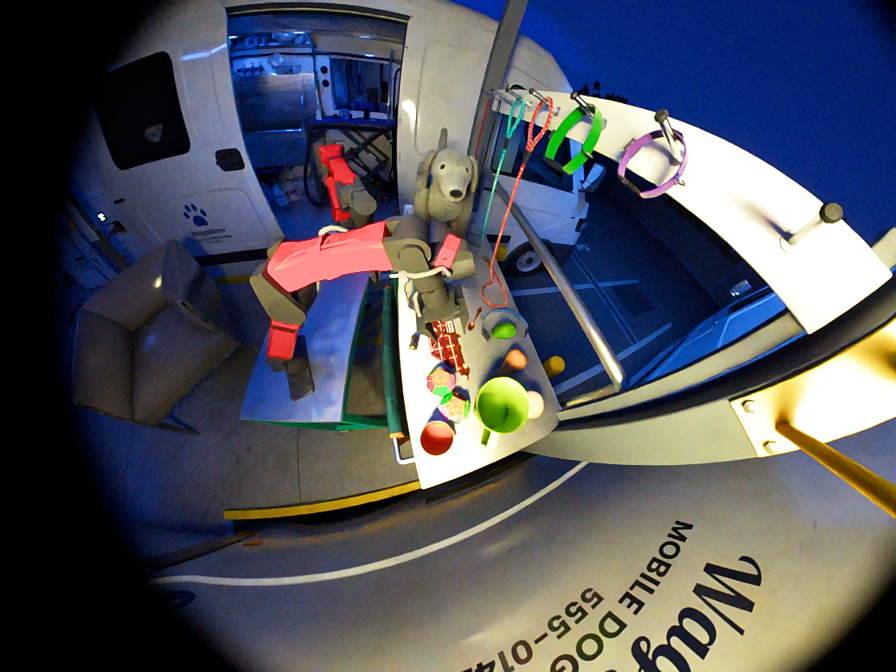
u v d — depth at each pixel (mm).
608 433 313
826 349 72
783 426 88
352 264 220
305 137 1151
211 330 373
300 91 978
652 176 232
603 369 2359
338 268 213
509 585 165
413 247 232
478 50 778
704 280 7698
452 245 301
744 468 189
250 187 611
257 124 921
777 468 139
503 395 504
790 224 102
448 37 665
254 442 459
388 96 1394
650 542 167
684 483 251
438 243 307
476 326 651
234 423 439
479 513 442
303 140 1162
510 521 374
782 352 129
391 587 156
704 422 170
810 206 82
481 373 551
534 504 431
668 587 87
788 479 109
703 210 182
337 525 375
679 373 238
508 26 510
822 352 74
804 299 97
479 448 414
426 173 457
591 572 154
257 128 948
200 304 331
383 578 178
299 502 424
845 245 59
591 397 468
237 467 336
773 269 123
